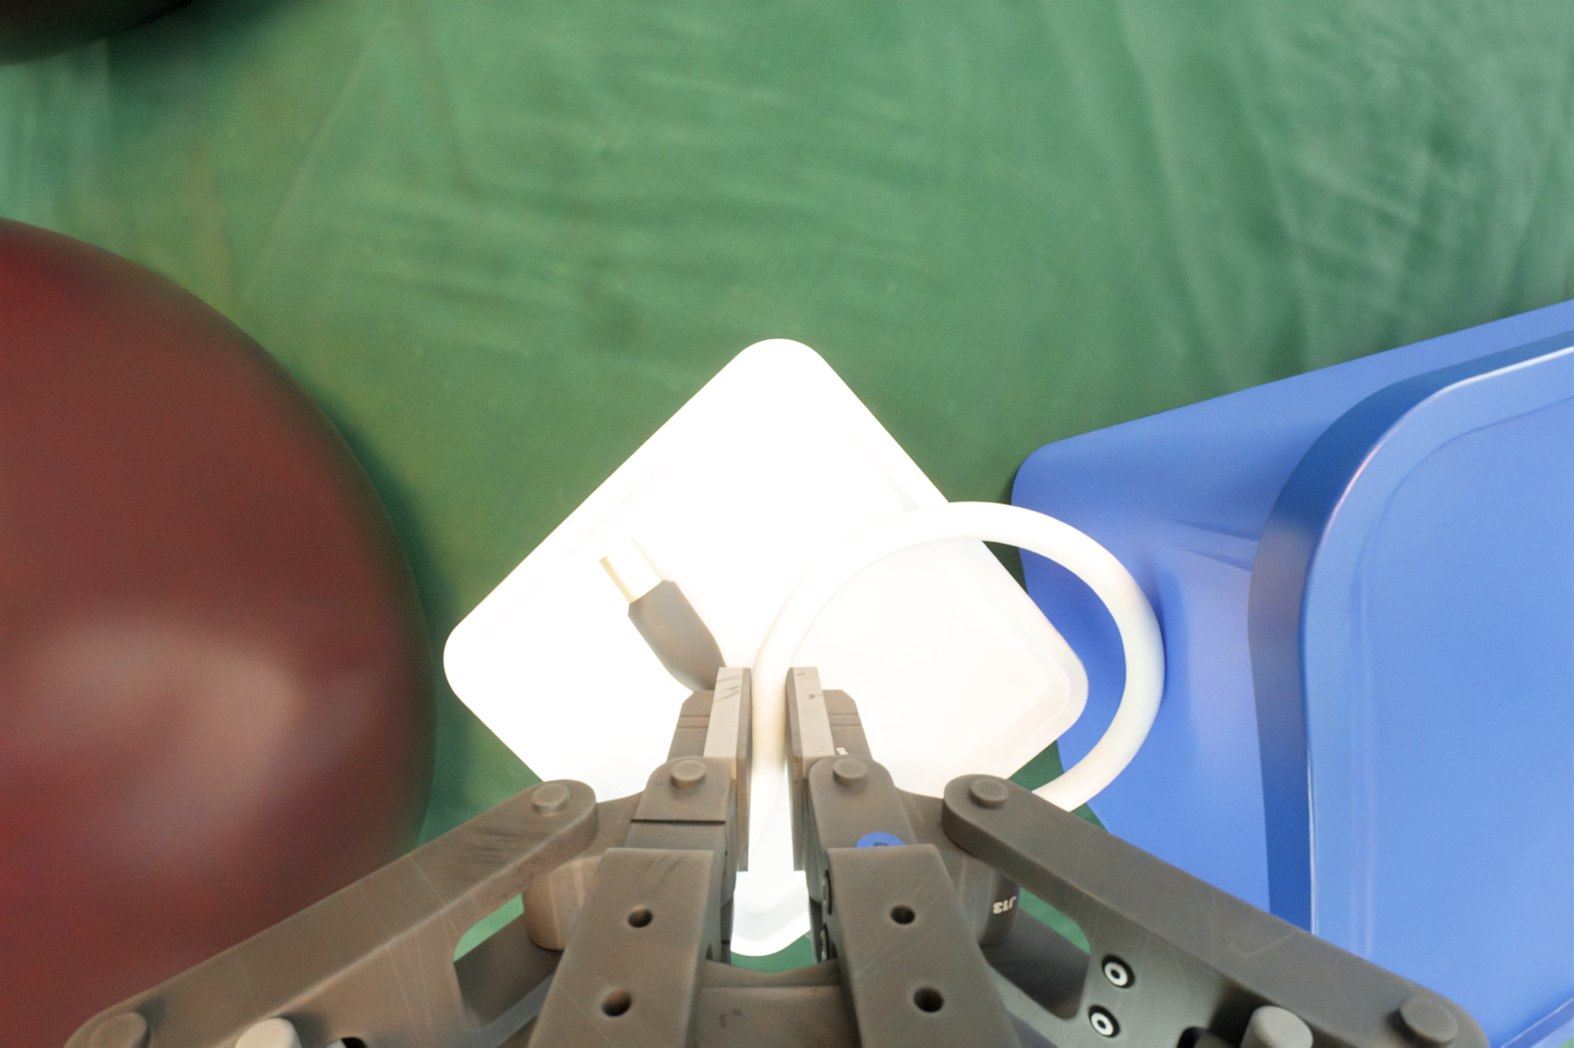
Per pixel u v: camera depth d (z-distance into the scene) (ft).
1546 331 0.383
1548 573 0.245
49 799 0.233
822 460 0.455
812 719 0.340
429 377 0.660
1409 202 0.611
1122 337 0.642
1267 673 0.258
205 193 0.631
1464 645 0.250
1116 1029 0.196
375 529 0.527
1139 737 0.391
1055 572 0.544
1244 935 0.179
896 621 0.471
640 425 0.665
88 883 0.242
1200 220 0.622
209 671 0.331
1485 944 0.277
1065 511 0.499
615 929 0.174
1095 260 0.631
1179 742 0.384
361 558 0.491
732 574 0.467
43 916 0.217
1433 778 0.261
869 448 0.428
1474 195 0.606
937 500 0.432
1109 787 0.534
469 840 0.235
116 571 0.293
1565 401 0.232
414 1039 0.191
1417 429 0.222
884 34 0.600
